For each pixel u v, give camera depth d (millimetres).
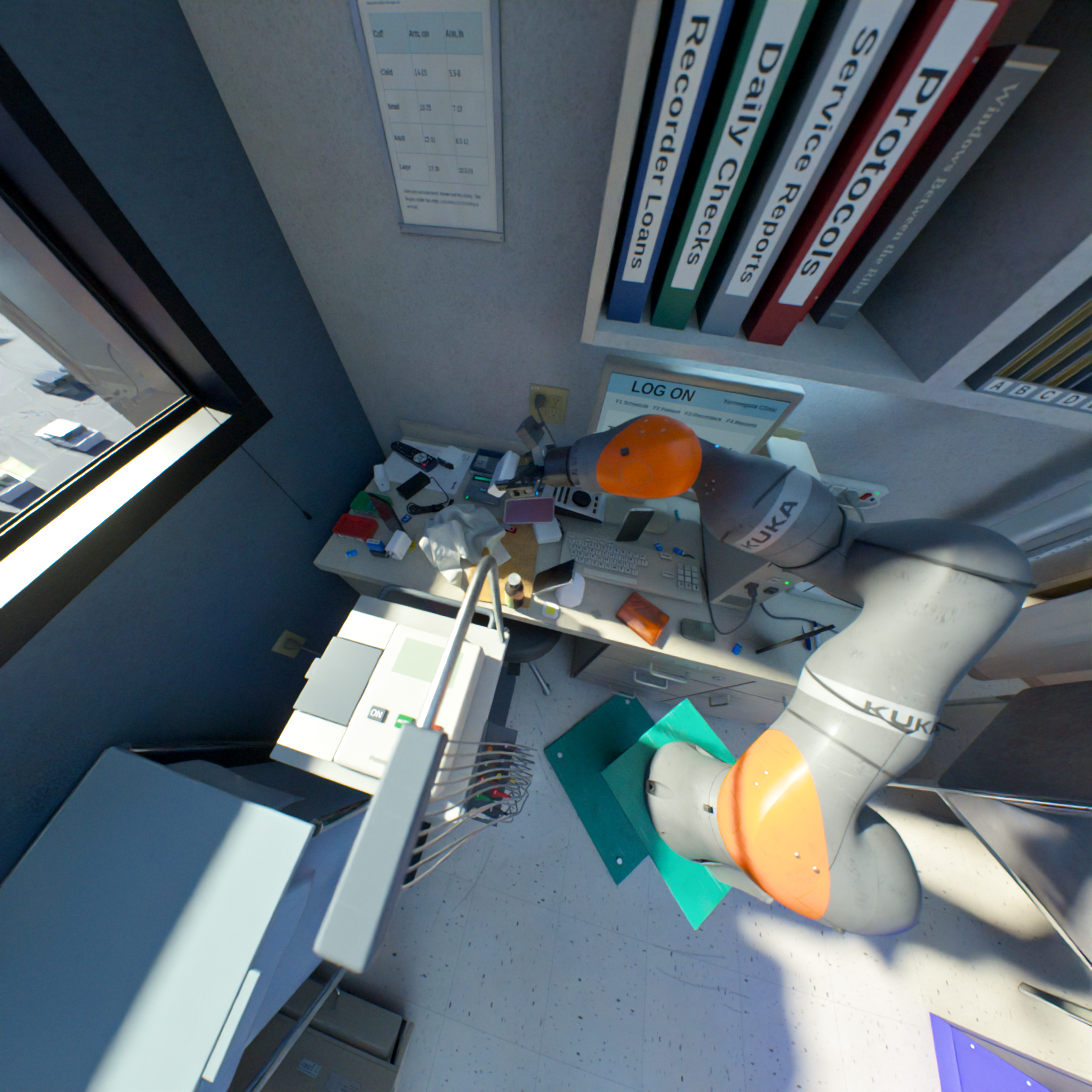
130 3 408
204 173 539
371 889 200
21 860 452
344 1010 789
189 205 531
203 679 748
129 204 463
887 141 264
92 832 472
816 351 410
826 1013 880
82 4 371
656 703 1337
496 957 934
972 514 837
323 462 970
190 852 465
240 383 682
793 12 229
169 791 504
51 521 514
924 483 802
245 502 757
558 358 782
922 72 233
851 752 368
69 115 388
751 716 1065
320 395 902
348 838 690
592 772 1188
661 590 798
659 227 351
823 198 310
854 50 236
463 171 543
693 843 602
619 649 801
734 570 709
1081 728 830
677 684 950
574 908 996
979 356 338
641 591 812
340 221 651
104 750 533
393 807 224
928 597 335
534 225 584
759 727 1294
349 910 195
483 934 959
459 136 509
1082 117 265
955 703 1281
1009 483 743
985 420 650
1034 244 289
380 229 647
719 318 409
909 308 410
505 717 1163
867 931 342
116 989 388
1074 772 739
